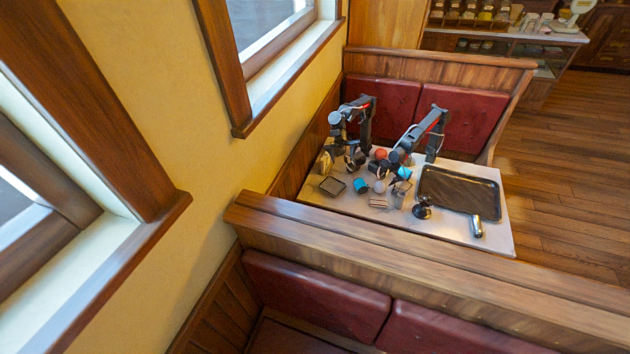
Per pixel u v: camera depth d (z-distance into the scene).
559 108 3.324
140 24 0.466
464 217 1.352
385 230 0.750
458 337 0.731
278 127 1.107
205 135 0.689
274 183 1.151
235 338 1.147
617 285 1.795
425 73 1.722
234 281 1.021
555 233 2.089
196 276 0.785
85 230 0.548
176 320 0.741
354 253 0.703
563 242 2.032
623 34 3.562
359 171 1.613
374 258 0.691
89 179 0.475
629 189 2.375
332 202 1.450
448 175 1.560
